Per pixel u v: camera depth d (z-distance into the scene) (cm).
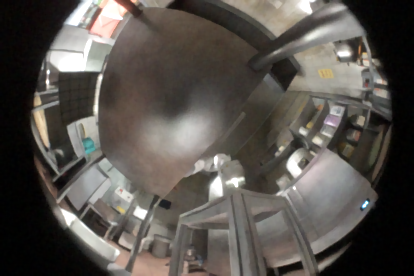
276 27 65.3
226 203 16.9
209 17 95.4
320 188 26.6
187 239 97.0
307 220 18.6
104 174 62.4
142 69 18.3
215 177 163.8
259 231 41.5
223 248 39.7
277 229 31.7
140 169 33.2
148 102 22.1
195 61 18.6
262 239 32.2
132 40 13.6
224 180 44.1
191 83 20.7
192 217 22.4
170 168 31.1
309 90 126.0
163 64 18.4
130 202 81.0
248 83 20.4
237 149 296.8
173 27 14.0
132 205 92.9
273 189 113.1
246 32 102.4
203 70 19.5
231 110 23.1
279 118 200.1
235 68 19.1
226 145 290.8
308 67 84.4
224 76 20.0
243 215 11.5
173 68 19.0
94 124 88.9
